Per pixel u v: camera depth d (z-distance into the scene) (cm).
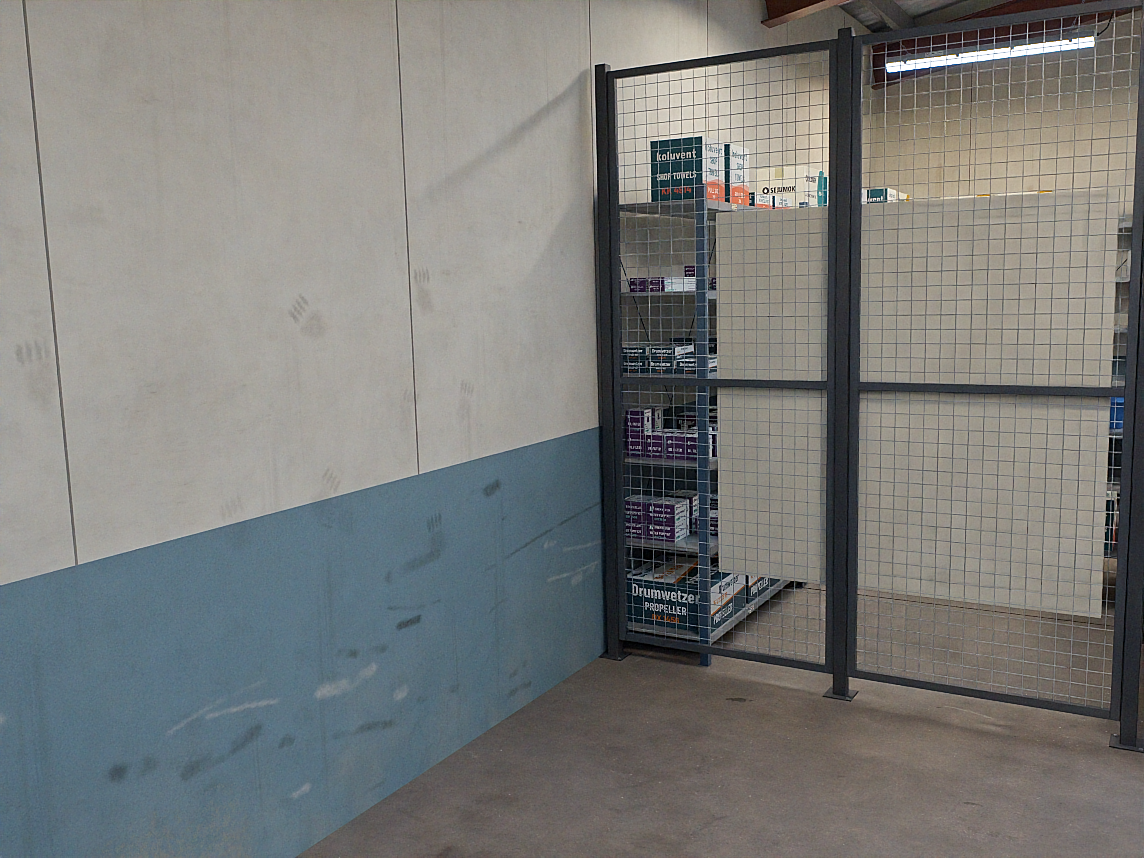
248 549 276.7
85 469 234.6
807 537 401.9
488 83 361.9
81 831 237.4
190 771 263.4
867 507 388.3
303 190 288.5
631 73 411.8
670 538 444.1
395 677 332.2
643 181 468.4
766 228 397.1
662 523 445.2
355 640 314.9
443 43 339.3
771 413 405.7
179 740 260.0
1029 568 365.8
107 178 236.0
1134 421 340.8
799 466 402.9
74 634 233.6
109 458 239.7
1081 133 739.9
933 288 369.5
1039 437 358.6
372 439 318.0
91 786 239.1
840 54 369.6
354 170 305.8
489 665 378.2
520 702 397.7
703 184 409.5
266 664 284.1
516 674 394.3
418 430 337.2
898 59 667.9
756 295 399.4
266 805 286.5
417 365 335.2
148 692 251.4
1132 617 346.4
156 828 255.2
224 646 271.1
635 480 474.2
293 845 296.2
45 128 222.7
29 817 226.3
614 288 428.0
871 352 383.4
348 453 309.1
